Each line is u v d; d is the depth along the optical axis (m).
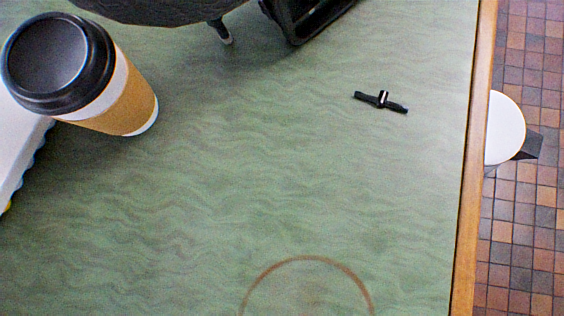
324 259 0.344
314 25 0.382
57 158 0.362
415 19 0.397
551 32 1.349
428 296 0.337
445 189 0.358
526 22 1.357
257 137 0.368
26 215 0.350
